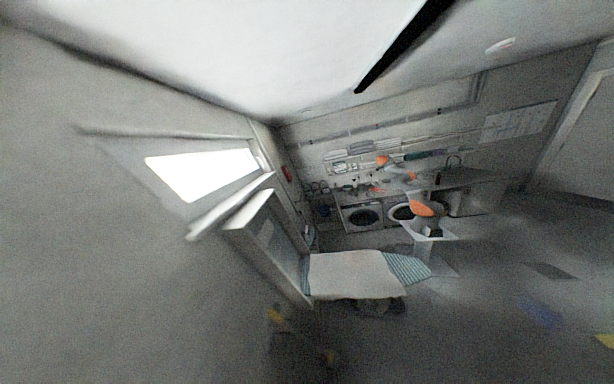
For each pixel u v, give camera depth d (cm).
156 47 34.6
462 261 145.6
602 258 121.7
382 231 212.8
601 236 138.2
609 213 158.5
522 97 163.4
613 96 138.6
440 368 88.0
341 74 75.6
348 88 102.1
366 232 218.6
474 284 124.8
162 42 33.7
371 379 90.0
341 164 203.8
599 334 84.9
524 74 152.5
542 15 64.1
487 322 101.8
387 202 184.7
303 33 41.3
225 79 54.8
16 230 19.0
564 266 122.4
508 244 151.4
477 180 163.6
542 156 194.8
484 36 71.2
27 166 21.1
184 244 38.2
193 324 34.4
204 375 33.3
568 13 68.1
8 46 22.7
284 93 82.9
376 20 43.0
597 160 157.2
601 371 75.8
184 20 30.0
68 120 26.1
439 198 214.7
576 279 112.5
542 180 201.7
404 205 183.2
